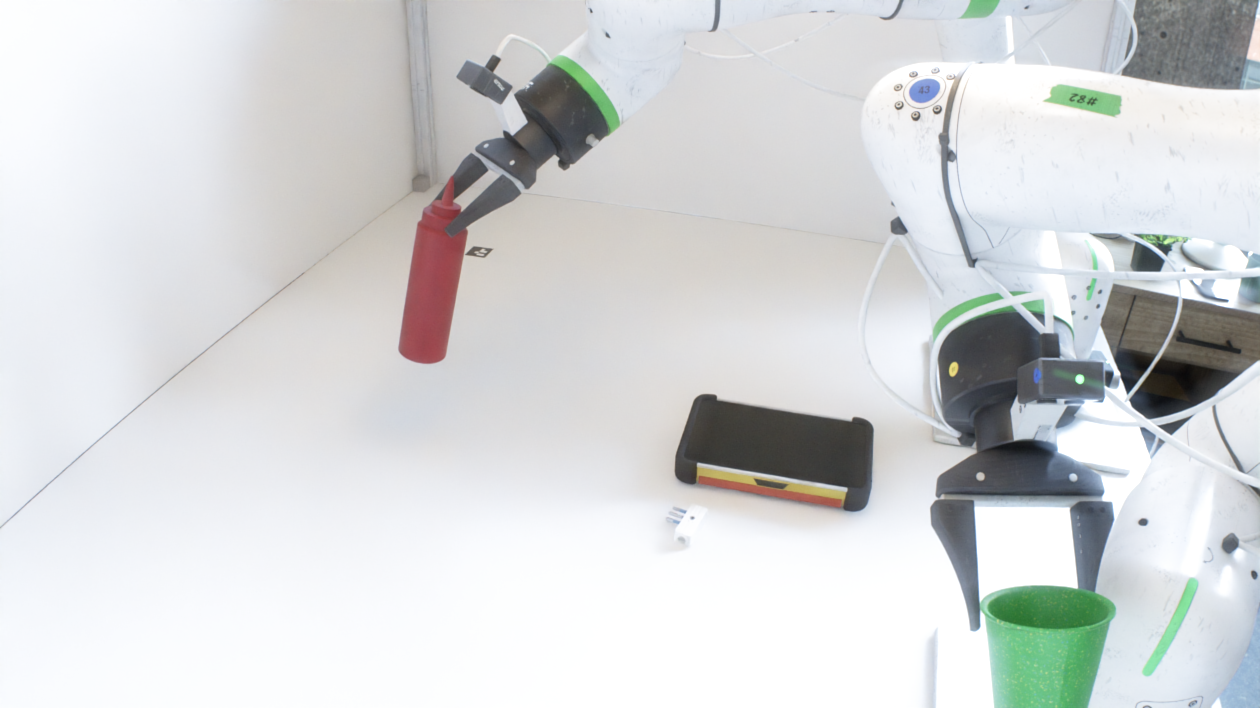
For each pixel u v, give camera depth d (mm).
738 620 805
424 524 905
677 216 1638
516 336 1242
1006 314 551
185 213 1095
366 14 1425
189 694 696
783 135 1516
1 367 829
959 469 541
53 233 875
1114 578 536
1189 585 490
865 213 1547
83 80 870
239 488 938
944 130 488
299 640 761
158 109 1003
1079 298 968
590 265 1446
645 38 805
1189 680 487
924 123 497
